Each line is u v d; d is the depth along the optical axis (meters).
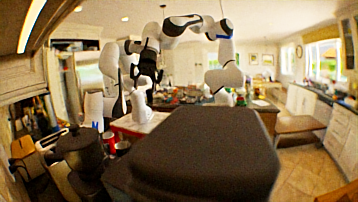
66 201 0.288
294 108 2.460
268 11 1.681
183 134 0.170
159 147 0.145
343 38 0.568
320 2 0.618
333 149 0.784
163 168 0.111
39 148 0.346
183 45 6.138
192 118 0.220
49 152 0.293
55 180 0.265
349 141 0.450
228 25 0.653
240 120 0.190
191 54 6.104
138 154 0.132
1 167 0.119
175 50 6.337
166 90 2.479
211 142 0.144
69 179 0.235
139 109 1.051
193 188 0.097
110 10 1.743
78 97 2.253
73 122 2.563
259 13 1.883
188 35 4.362
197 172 0.101
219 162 0.109
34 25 0.182
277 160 0.091
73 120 2.510
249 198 0.079
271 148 0.109
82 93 2.222
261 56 4.817
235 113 0.221
